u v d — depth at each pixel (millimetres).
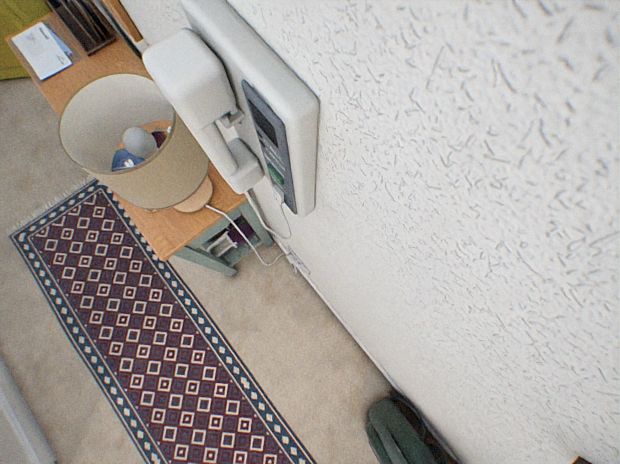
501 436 388
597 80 72
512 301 164
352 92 159
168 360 1532
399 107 136
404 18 104
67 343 1554
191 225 885
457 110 111
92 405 1486
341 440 1456
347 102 169
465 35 91
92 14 987
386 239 261
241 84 206
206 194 888
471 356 279
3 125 1858
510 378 237
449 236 173
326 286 1076
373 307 547
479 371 289
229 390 1501
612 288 107
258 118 224
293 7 153
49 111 1883
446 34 96
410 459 1090
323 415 1481
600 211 92
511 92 91
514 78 87
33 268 1641
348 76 153
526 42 79
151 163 554
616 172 82
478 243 155
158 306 1597
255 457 1430
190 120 233
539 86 83
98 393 1499
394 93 133
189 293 1616
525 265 136
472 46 91
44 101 1900
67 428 1461
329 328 1580
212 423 1464
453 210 154
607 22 64
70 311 1588
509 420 313
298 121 191
